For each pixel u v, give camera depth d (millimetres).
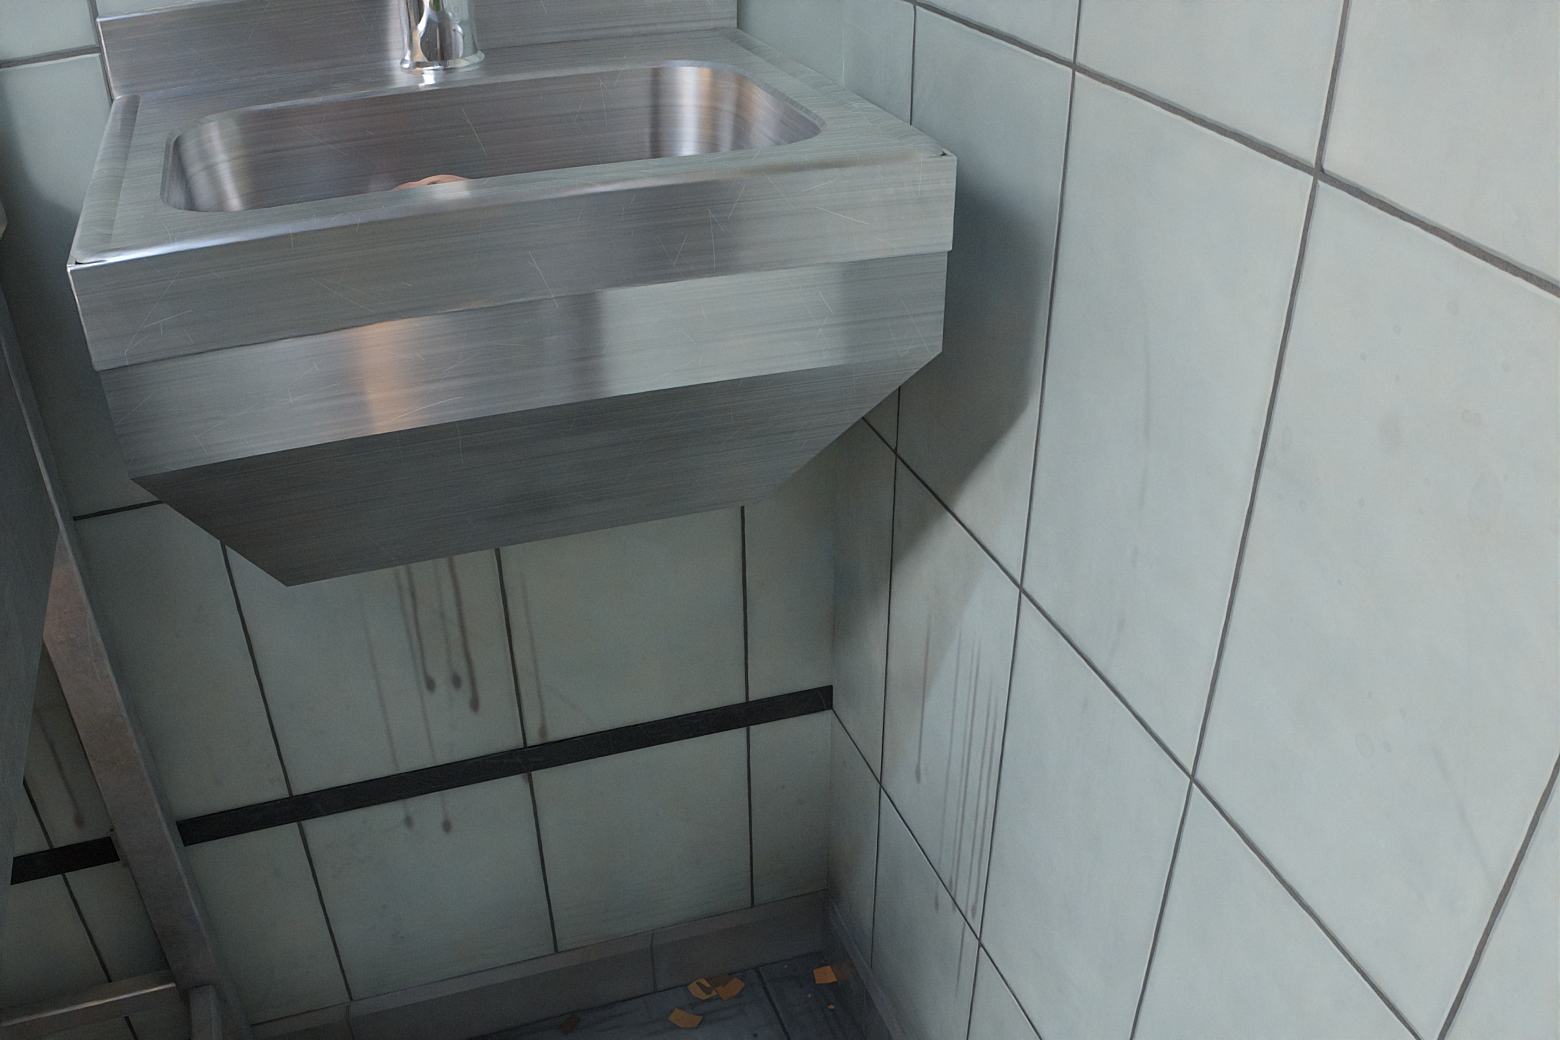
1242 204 572
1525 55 413
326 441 628
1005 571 880
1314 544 584
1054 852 902
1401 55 464
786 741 1298
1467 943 545
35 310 857
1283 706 632
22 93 775
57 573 908
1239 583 643
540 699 1180
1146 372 675
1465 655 512
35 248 833
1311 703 611
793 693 1263
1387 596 547
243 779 1131
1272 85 534
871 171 630
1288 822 648
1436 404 495
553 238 603
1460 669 516
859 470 1085
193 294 565
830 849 1394
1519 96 421
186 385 590
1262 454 603
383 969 1307
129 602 1004
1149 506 702
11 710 689
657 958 1406
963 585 946
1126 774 789
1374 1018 615
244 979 1259
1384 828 581
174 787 1113
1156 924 793
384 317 600
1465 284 466
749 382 686
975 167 790
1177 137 603
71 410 905
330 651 1087
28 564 784
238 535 720
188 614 1026
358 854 1216
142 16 762
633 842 1313
